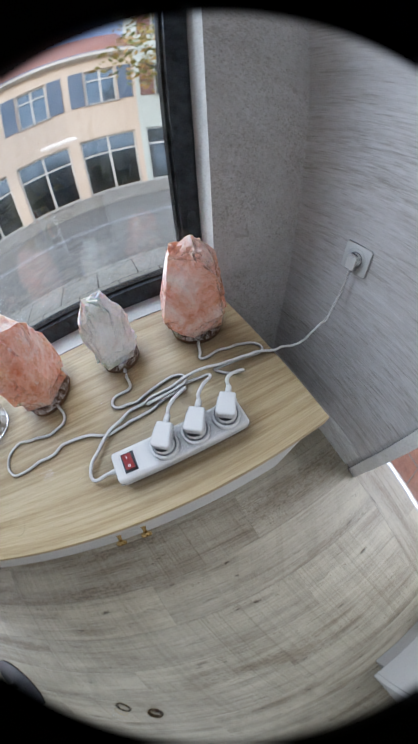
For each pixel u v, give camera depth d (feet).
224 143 0.984
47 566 1.801
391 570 1.663
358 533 2.118
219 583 1.922
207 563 2.086
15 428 1.254
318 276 1.972
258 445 1.201
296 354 2.953
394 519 2.117
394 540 1.929
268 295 2.491
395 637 0.874
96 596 1.675
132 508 1.002
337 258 1.648
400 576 1.557
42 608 1.316
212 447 1.205
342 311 1.903
